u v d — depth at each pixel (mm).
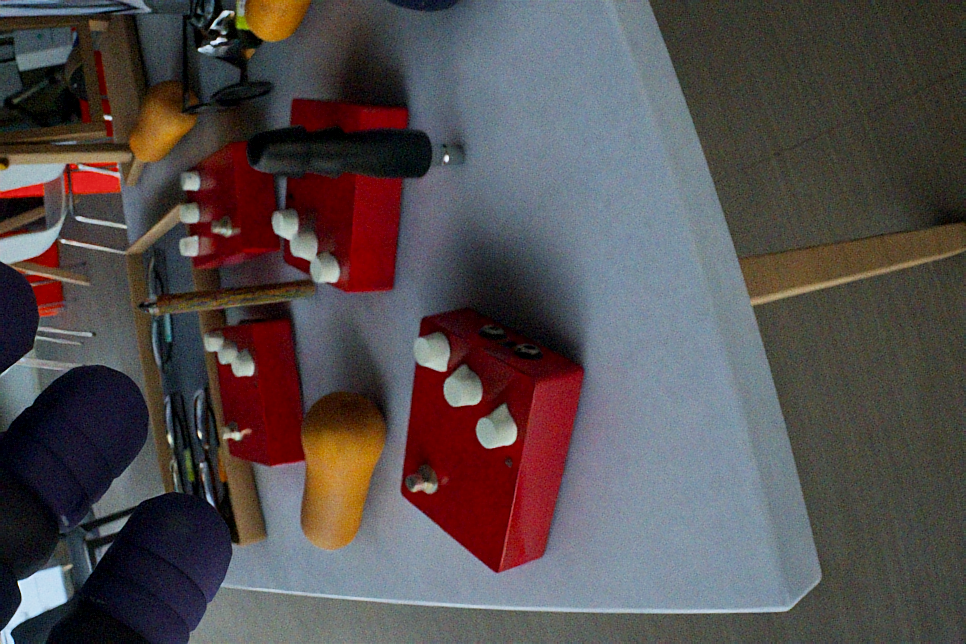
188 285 766
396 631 1988
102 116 815
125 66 849
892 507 967
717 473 329
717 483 329
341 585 607
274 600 2601
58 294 4776
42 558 82
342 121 455
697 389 332
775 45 1022
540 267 397
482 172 421
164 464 866
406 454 443
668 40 1157
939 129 866
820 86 981
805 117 1005
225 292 525
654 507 357
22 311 83
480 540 401
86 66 828
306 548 646
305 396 609
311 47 545
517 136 398
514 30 389
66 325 4829
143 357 868
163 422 873
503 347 387
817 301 1028
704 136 1134
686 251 329
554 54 371
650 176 338
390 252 482
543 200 389
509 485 378
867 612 1004
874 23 907
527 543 399
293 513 656
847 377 1005
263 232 595
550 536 414
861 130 946
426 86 449
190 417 810
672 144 339
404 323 493
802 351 1054
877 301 960
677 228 331
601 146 357
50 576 5796
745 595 322
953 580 904
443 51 434
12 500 79
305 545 647
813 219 1018
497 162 411
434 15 436
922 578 938
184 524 90
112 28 887
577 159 369
